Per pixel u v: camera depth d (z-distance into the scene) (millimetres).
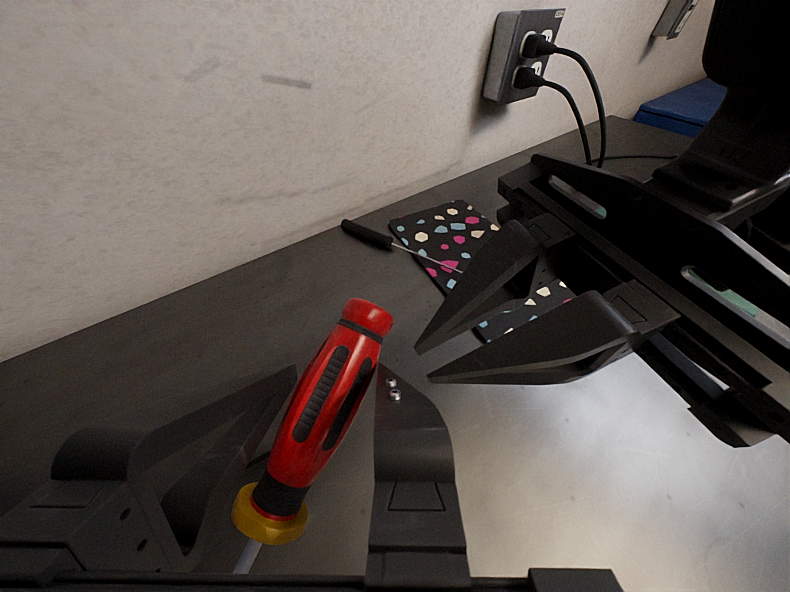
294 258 394
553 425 254
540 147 678
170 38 226
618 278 107
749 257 82
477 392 272
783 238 102
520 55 416
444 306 127
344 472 226
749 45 72
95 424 70
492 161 632
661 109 808
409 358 295
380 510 56
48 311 289
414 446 63
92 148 237
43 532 53
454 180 557
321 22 280
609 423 256
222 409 90
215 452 99
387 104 382
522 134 639
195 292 348
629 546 200
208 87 258
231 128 289
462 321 136
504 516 210
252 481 221
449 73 413
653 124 837
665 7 683
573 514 212
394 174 470
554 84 407
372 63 336
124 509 62
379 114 384
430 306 342
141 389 267
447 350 302
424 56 372
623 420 258
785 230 103
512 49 402
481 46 418
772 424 78
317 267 383
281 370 126
